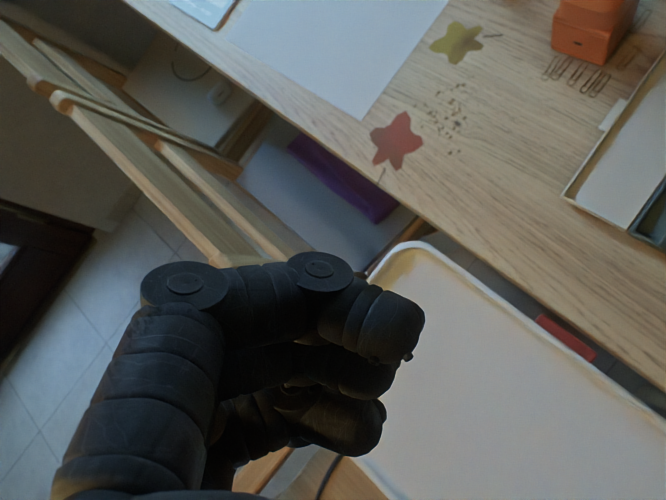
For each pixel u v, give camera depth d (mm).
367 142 676
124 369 90
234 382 132
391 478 565
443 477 545
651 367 504
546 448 515
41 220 1638
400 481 561
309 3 761
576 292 544
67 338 1798
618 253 537
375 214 946
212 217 687
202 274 116
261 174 1086
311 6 758
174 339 97
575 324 538
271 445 145
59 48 1142
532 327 530
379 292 124
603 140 556
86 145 1540
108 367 92
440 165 631
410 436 567
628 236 536
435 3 681
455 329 573
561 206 568
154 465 76
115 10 1358
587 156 569
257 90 764
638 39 575
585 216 556
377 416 145
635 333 515
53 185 1542
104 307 1765
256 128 1183
